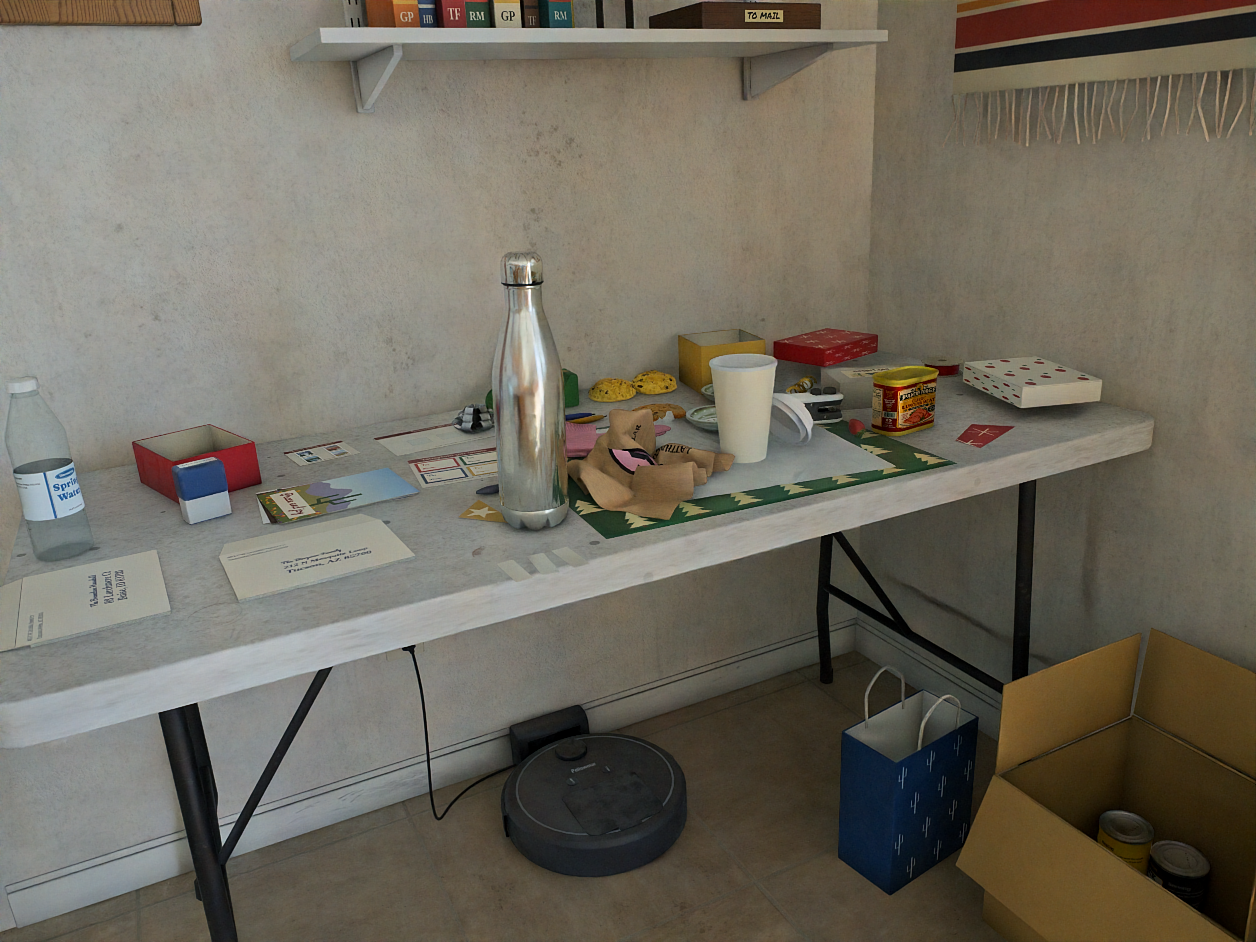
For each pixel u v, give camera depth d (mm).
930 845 1573
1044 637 1762
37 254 1332
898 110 1837
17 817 1523
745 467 1281
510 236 1630
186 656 865
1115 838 1476
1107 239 1497
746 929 1488
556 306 1702
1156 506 1509
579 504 1183
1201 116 1321
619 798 1657
